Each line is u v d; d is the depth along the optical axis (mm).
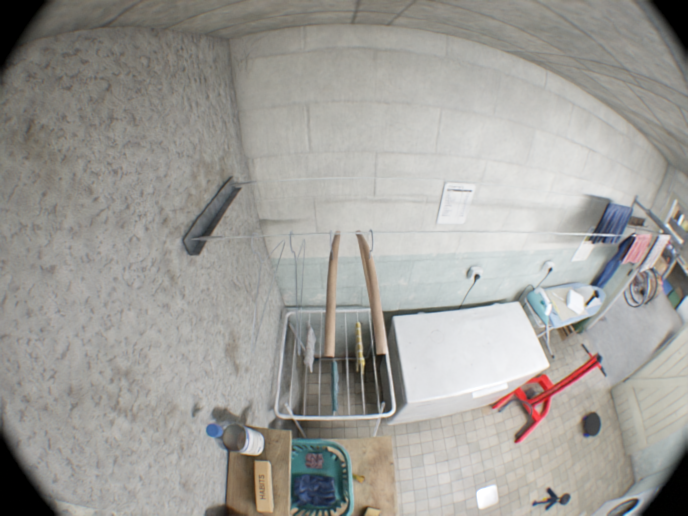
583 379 1525
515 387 1271
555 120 741
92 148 202
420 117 805
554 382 1613
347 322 1672
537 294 1388
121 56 189
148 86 291
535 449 1170
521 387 1669
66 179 161
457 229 1165
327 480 762
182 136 454
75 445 91
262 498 395
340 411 1690
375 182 986
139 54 230
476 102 745
